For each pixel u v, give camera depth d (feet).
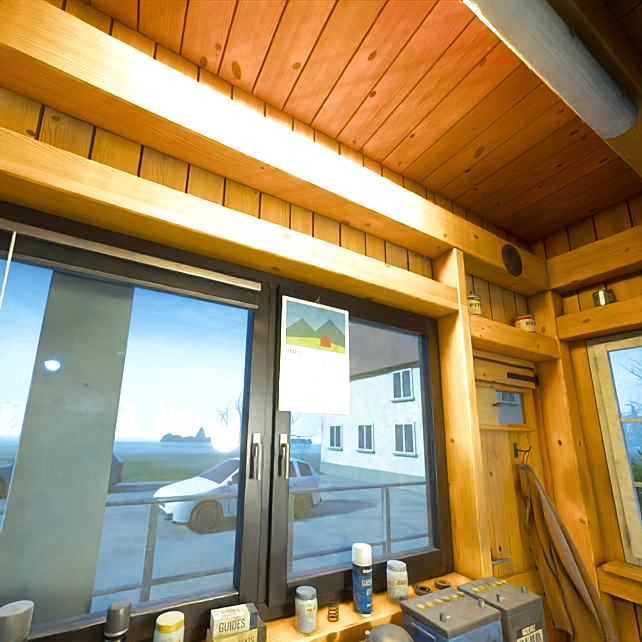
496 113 4.594
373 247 5.051
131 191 2.981
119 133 3.419
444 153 5.246
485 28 3.667
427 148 5.157
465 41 3.784
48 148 2.718
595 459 6.121
